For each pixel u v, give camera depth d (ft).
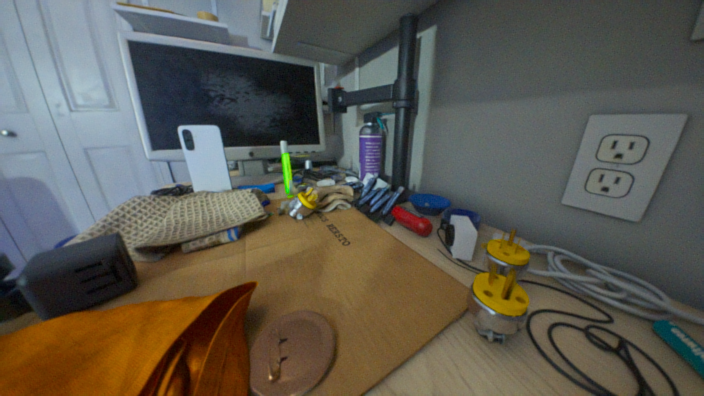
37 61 2.555
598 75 0.661
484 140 1.062
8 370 0.280
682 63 0.504
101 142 3.227
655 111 0.566
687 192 0.536
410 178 1.633
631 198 0.631
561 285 0.620
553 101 0.785
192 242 0.746
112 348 0.335
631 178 0.622
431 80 1.296
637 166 0.608
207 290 0.565
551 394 0.346
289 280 0.617
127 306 0.435
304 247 0.799
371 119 1.610
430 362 0.407
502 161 0.999
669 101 0.538
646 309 0.518
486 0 0.927
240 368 0.344
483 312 0.420
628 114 0.607
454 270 0.694
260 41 3.998
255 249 0.777
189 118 1.530
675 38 0.505
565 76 0.738
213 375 0.307
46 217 3.067
